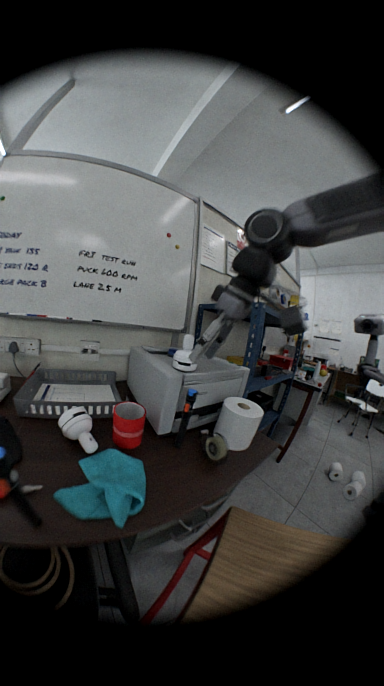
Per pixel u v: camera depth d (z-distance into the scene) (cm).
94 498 16.8
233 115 33.6
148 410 41.3
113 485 17.3
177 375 33.8
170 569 23.1
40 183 40.6
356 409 120.9
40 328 55.5
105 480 19.8
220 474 23.4
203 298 83.5
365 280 115.0
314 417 134.3
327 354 196.8
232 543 14.8
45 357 58.0
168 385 33.2
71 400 46.2
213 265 82.0
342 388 154.6
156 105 44.5
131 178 54.9
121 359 71.2
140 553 30.8
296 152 45.6
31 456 21.5
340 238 7.0
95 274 59.3
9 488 7.8
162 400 34.4
